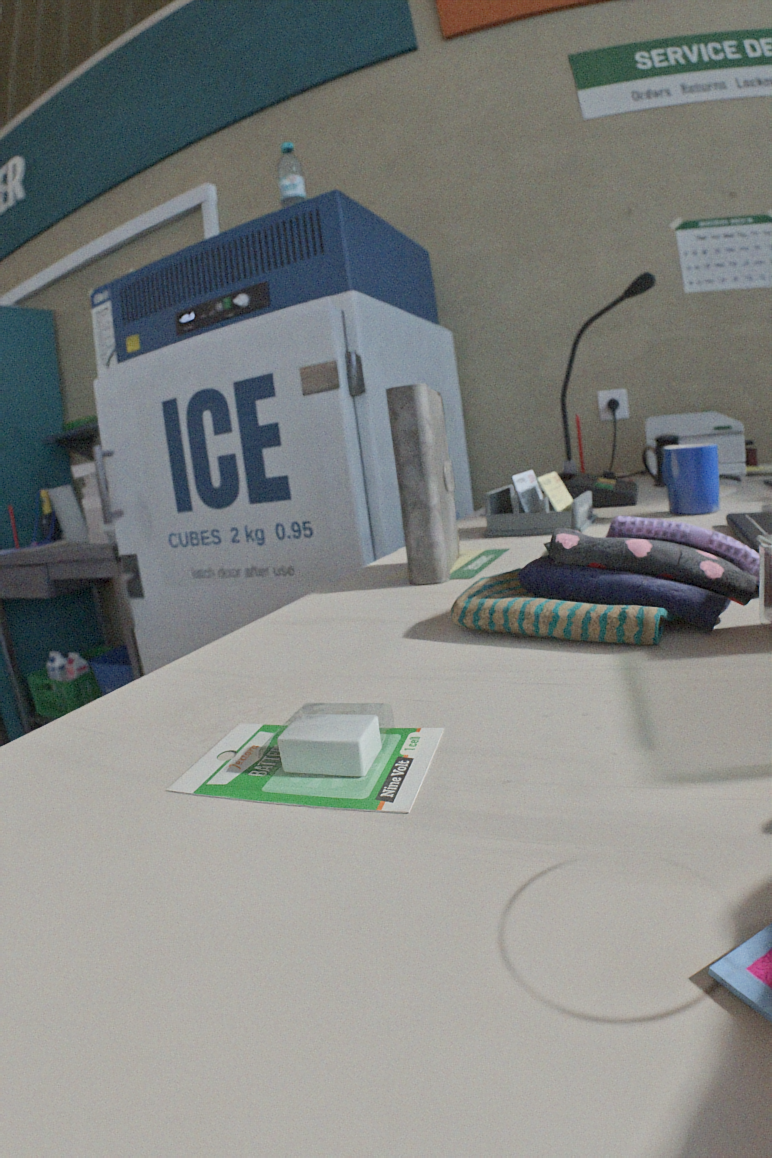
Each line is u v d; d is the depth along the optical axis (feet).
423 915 0.520
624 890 0.501
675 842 0.552
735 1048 0.301
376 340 4.174
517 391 5.779
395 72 5.496
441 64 5.273
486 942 0.472
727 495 3.082
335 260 4.073
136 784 0.837
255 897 0.571
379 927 0.510
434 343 5.288
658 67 4.389
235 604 4.615
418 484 1.866
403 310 4.927
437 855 0.610
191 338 4.553
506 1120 0.295
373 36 5.389
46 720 7.166
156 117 6.801
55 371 8.302
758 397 4.796
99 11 7.207
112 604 9.009
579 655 1.133
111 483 4.973
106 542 6.149
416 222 5.821
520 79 4.994
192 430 4.461
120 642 9.111
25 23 7.992
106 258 7.741
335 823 0.697
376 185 5.904
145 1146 0.284
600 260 5.149
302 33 5.705
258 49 5.979
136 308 4.950
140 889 0.590
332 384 3.870
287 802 0.751
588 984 0.401
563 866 0.556
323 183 6.150
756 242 4.474
